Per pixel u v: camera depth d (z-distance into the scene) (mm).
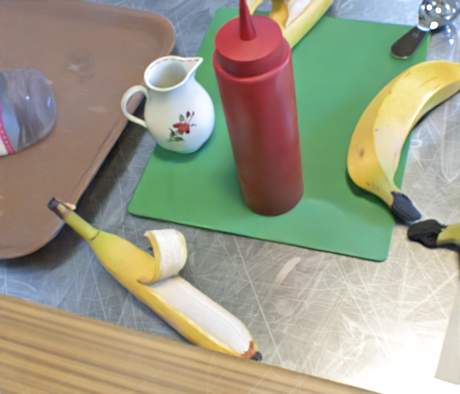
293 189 554
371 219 559
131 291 532
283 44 448
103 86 698
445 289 518
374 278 532
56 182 634
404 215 540
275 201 556
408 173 584
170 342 127
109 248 536
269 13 723
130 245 540
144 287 522
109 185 626
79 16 761
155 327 537
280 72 447
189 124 582
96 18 753
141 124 599
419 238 541
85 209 615
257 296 539
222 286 549
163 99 567
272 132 487
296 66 672
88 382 125
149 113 588
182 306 510
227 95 466
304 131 623
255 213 579
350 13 711
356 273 537
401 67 650
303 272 545
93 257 584
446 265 529
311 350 506
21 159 657
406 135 564
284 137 498
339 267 543
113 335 129
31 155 658
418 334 501
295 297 533
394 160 555
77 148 654
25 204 624
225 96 469
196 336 495
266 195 549
